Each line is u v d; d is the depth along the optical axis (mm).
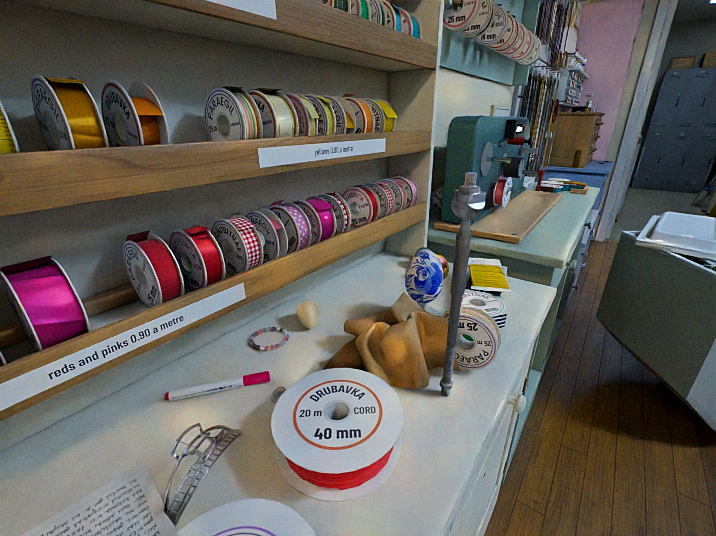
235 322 621
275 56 561
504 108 1575
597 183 2322
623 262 1402
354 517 326
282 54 570
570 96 2482
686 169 5390
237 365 531
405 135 711
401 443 399
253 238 495
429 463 377
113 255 439
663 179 5590
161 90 439
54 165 281
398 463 378
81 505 336
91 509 332
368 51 559
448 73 1085
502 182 1030
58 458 384
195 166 375
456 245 384
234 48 503
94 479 361
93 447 397
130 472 368
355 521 323
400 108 828
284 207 572
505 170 1081
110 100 359
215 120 464
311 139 503
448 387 458
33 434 413
